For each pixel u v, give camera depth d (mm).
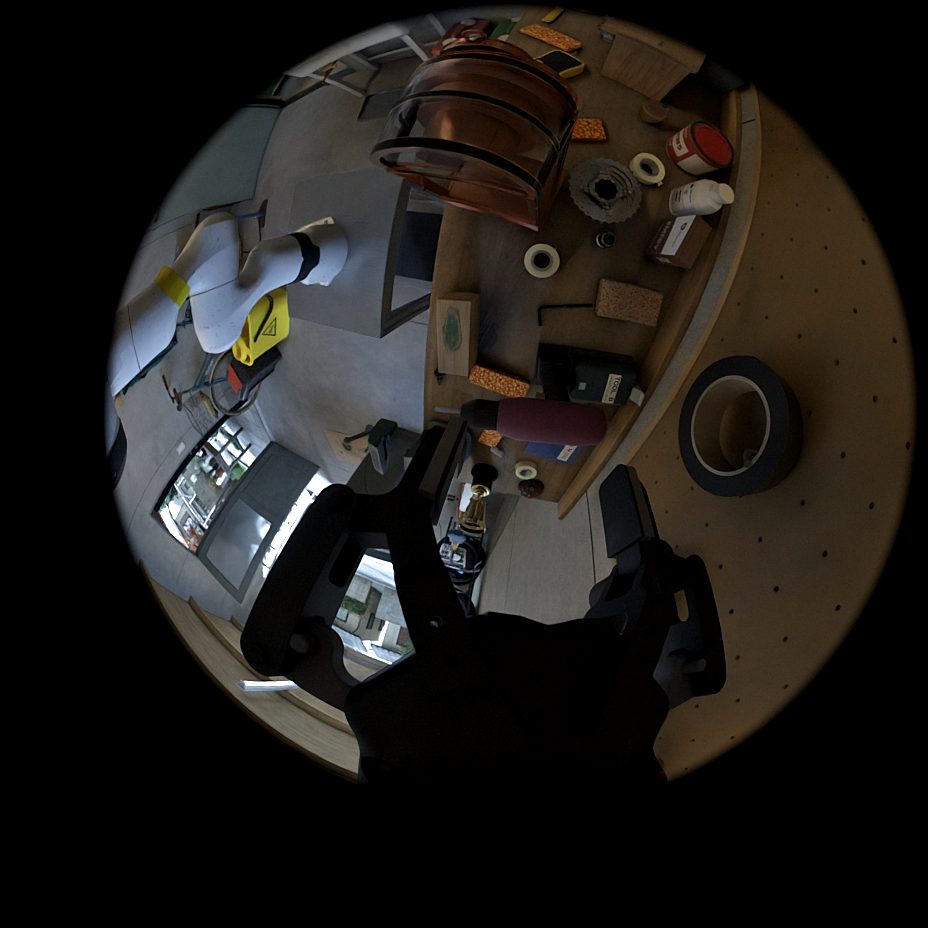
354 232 404
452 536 1479
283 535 2429
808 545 66
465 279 381
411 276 911
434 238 811
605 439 526
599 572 396
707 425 188
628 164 228
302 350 1458
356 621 7351
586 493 581
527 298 392
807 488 87
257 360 1246
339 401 1719
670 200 245
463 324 358
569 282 367
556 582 564
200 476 3427
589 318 399
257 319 943
